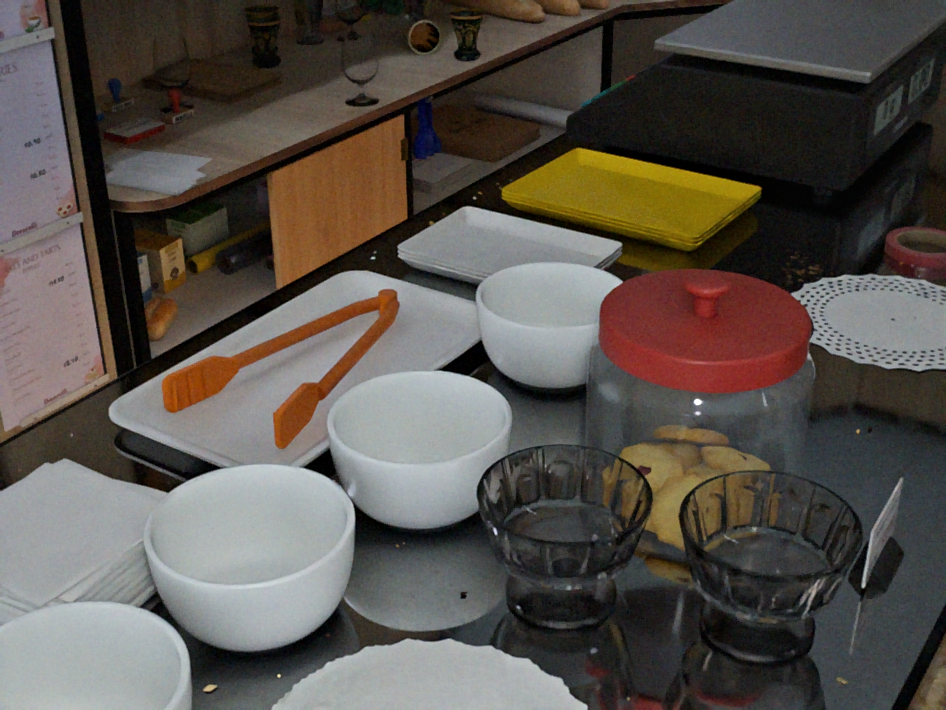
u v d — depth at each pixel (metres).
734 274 0.901
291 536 0.855
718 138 1.472
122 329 2.511
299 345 1.132
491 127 3.740
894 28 1.518
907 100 1.552
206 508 0.838
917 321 1.173
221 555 0.848
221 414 1.029
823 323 1.170
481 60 3.271
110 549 0.797
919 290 1.230
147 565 0.819
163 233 3.178
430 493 0.853
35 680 0.720
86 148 2.315
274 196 2.741
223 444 0.989
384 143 3.024
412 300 1.202
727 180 1.428
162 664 0.714
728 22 1.542
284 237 2.804
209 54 3.315
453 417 0.959
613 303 0.861
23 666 0.714
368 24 3.611
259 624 0.748
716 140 1.475
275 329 1.152
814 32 1.500
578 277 1.121
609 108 1.534
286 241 2.813
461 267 1.236
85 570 0.778
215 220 3.020
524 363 1.035
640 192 1.431
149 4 3.098
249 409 1.035
